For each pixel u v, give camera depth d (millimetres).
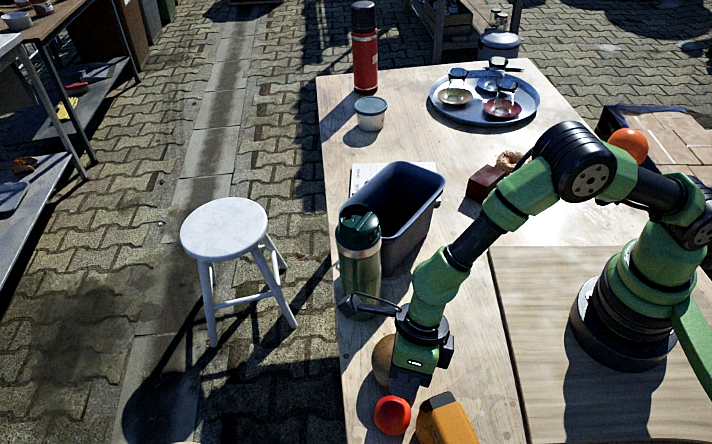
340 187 1081
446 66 1509
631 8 4021
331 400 1490
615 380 681
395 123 1272
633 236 911
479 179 991
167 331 1728
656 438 610
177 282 1903
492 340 762
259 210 1520
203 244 1420
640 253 610
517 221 453
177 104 3027
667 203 494
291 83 3153
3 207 2025
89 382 1574
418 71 1494
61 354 1658
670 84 2922
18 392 1546
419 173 891
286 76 3237
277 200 2244
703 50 3284
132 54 3329
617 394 664
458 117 1267
